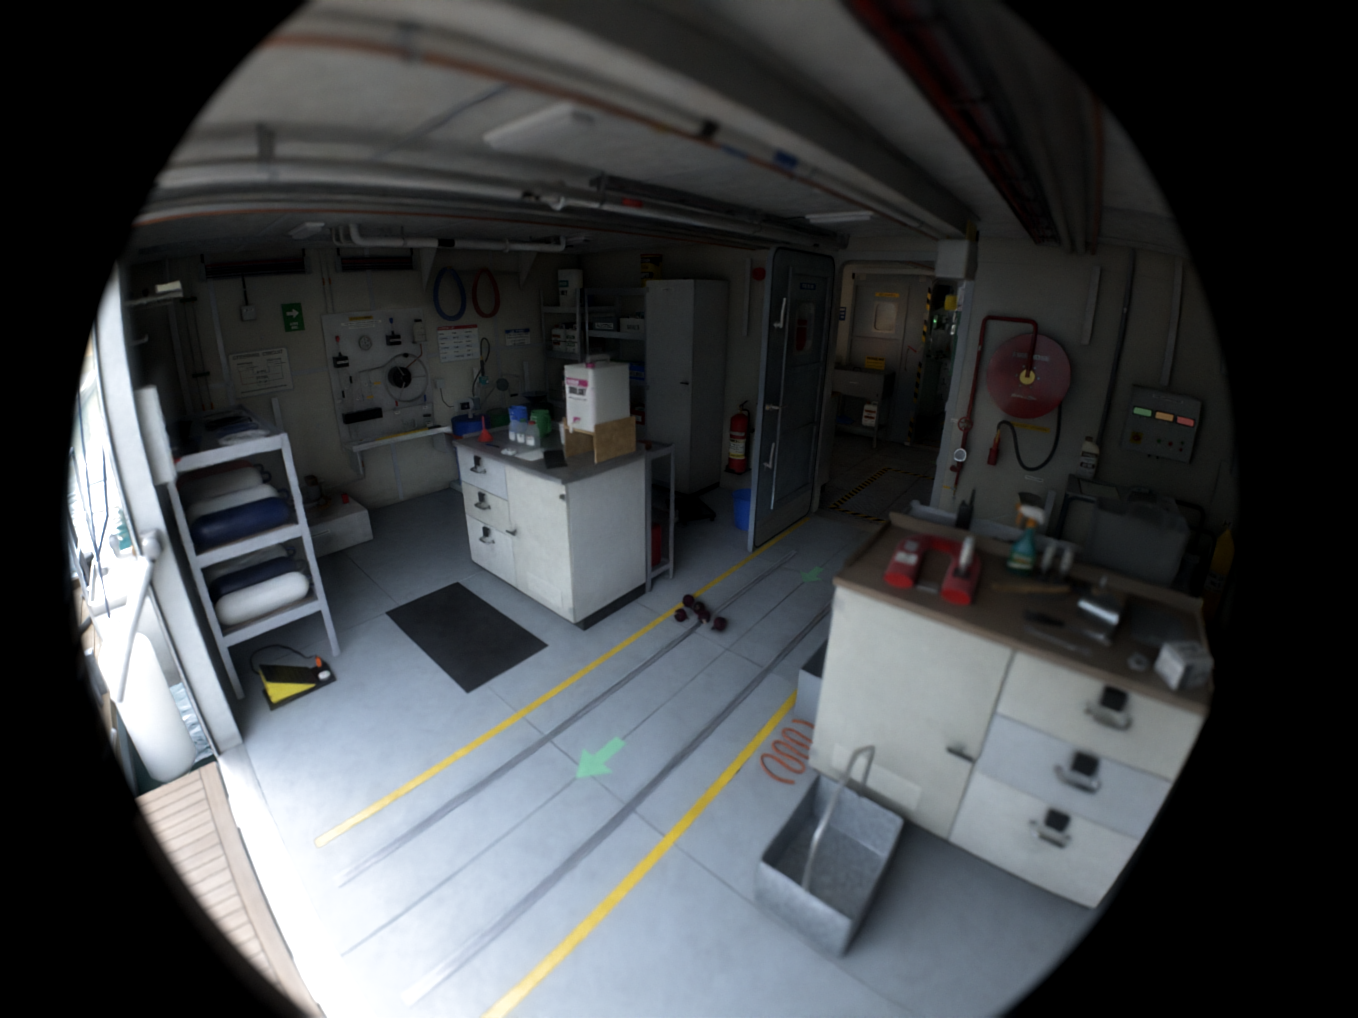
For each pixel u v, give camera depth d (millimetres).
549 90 810
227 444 2144
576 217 2948
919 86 890
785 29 775
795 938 1435
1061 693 1278
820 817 1818
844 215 2599
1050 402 2964
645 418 4878
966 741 1497
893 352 6384
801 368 3659
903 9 642
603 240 4221
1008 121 969
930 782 1612
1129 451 2840
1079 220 1699
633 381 4864
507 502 2962
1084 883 1306
